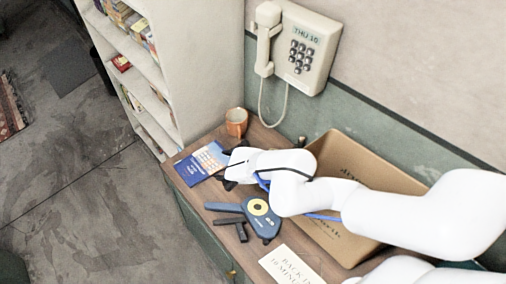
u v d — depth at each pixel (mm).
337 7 688
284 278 964
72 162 2720
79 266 2213
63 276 2226
